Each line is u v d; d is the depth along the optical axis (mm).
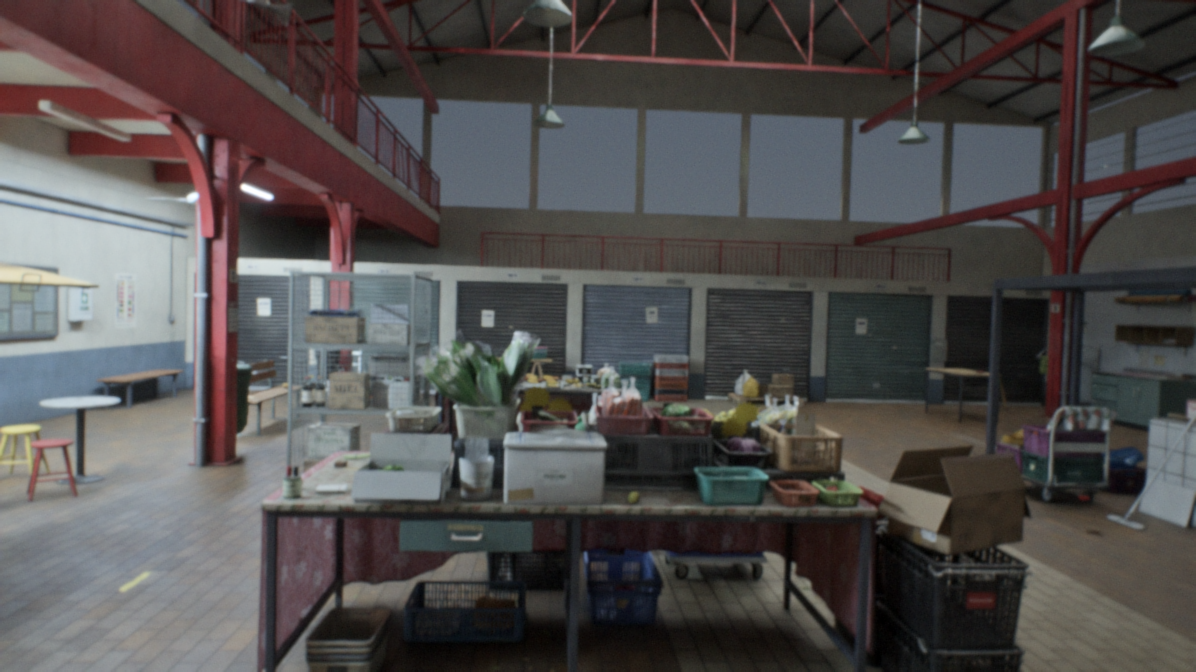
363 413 6292
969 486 3246
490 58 21774
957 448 3579
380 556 4312
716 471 3491
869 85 22526
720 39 22186
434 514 3211
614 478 3544
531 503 3227
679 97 22171
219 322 7731
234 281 7891
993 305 9570
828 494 3347
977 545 3270
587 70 21967
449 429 8814
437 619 3839
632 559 4689
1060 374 13362
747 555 4835
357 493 3135
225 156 7674
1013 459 3436
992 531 3312
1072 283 8127
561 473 3232
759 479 3297
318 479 3583
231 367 7913
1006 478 3369
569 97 21962
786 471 3599
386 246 21780
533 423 3511
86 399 7101
